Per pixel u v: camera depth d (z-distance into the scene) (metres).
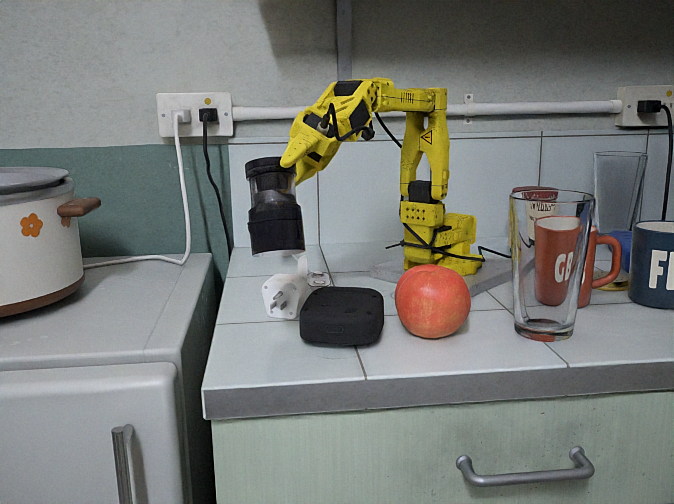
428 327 0.675
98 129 1.068
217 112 1.055
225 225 1.094
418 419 0.635
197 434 0.798
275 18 1.057
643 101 1.114
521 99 1.134
